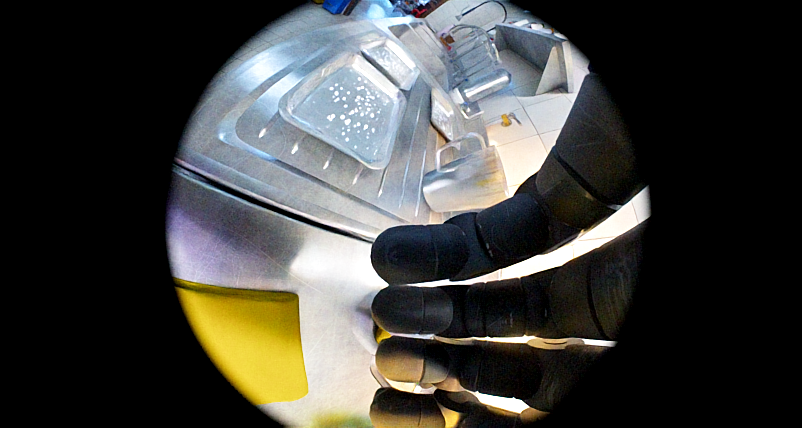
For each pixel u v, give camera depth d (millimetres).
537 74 395
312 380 98
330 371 117
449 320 52
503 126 482
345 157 186
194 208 55
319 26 790
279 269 111
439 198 281
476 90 517
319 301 134
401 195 256
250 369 55
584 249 217
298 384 78
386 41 270
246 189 93
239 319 64
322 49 145
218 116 63
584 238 223
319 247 145
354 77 198
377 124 230
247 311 71
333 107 170
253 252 95
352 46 197
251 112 93
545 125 356
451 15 1012
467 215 52
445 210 306
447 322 52
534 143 380
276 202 116
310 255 137
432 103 369
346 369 131
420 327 51
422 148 329
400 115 248
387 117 249
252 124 96
